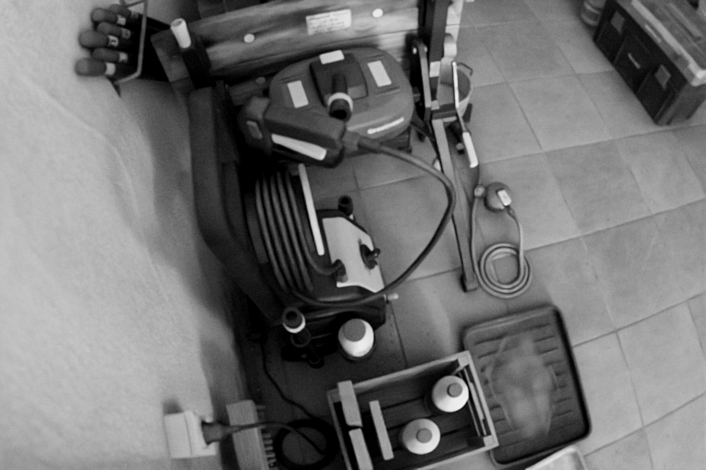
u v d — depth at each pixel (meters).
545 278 1.379
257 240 0.776
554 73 1.708
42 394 0.364
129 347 0.595
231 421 0.863
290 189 0.777
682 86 1.363
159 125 0.968
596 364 1.262
